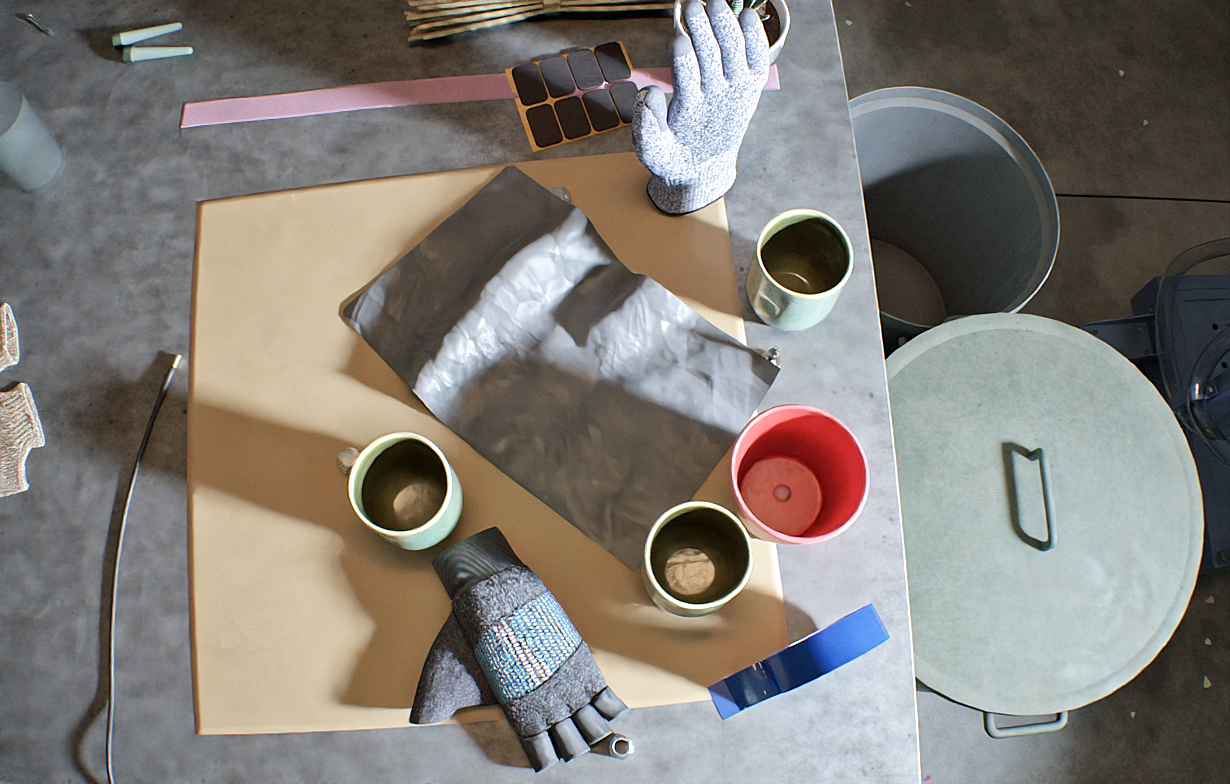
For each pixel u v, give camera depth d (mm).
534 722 793
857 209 961
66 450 888
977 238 1715
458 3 993
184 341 920
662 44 1017
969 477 1195
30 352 918
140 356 916
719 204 962
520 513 873
